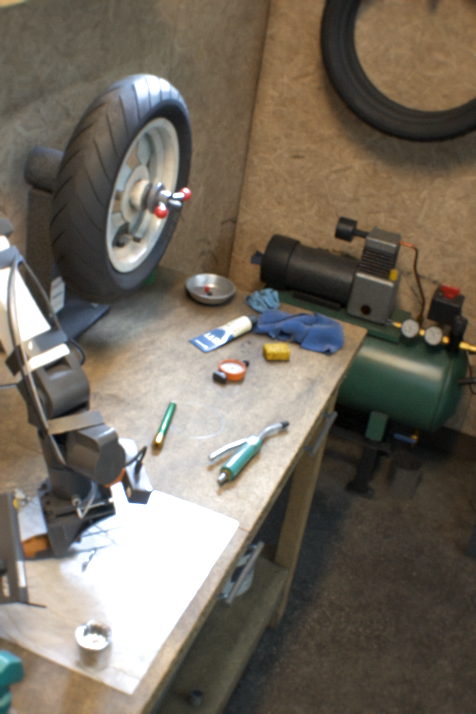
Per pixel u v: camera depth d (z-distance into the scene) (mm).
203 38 2367
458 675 2376
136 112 1507
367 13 2686
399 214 2929
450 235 2899
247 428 1677
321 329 1959
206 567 1362
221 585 1366
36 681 1140
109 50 1907
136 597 1290
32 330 1202
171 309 2005
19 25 1561
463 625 2537
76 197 1474
